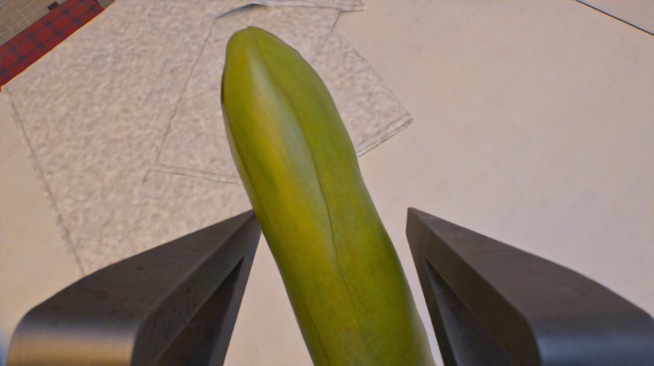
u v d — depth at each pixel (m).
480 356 0.107
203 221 0.521
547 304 0.076
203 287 0.099
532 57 0.576
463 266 0.098
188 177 0.549
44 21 1.019
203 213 0.525
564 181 0.499
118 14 0.687
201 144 0.563
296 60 0.125
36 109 0.623
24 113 0.622
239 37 0.129
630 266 0.453
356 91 0.564
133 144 0.579
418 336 0.131
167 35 0.657
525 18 0.605
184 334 0.113
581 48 0.574
